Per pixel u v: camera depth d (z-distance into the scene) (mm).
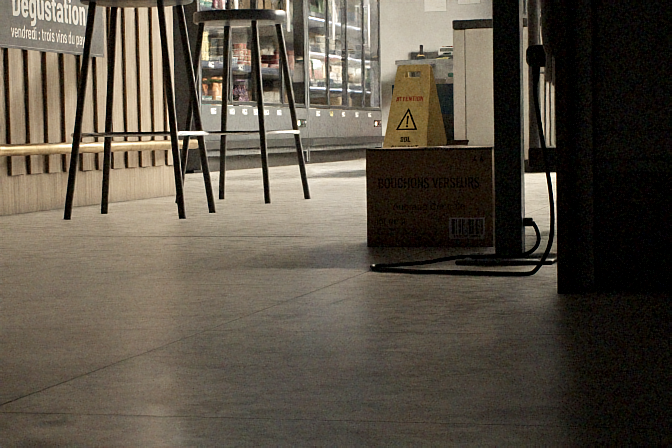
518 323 2065
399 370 1676
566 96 2406
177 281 2744
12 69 5248
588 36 2426
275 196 6387
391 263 2955
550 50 2457
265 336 1977
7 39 5213
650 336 1915
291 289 2567
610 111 2442
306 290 2546
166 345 1910
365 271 2875
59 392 1573
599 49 2441
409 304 2314
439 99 10001
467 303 2314
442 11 16074
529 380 1595
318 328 2049
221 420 1402
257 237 3874
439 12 16081
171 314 2239
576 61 2432
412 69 9670
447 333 1975
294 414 1425
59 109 5621
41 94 5483
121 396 1541
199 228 4290
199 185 7953
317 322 2114
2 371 1722
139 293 2546
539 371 1653
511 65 3000
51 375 1686
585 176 2438
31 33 5382
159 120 6502
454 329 2014
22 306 2382
